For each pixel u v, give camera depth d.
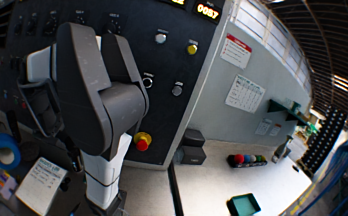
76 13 0.210
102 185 0.152
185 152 0.573
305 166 2.455
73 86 0.076
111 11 0.236
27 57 0.109
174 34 0.293
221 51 0.553
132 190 0.378
